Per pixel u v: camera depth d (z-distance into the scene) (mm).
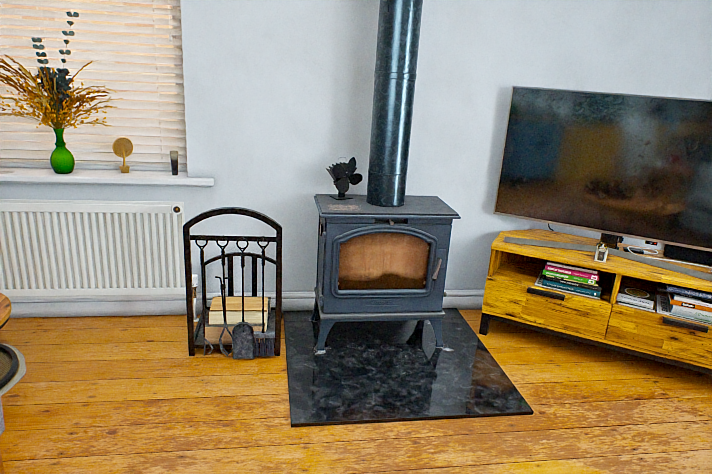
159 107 2573
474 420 2087
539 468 1856
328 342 2558
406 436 1975
